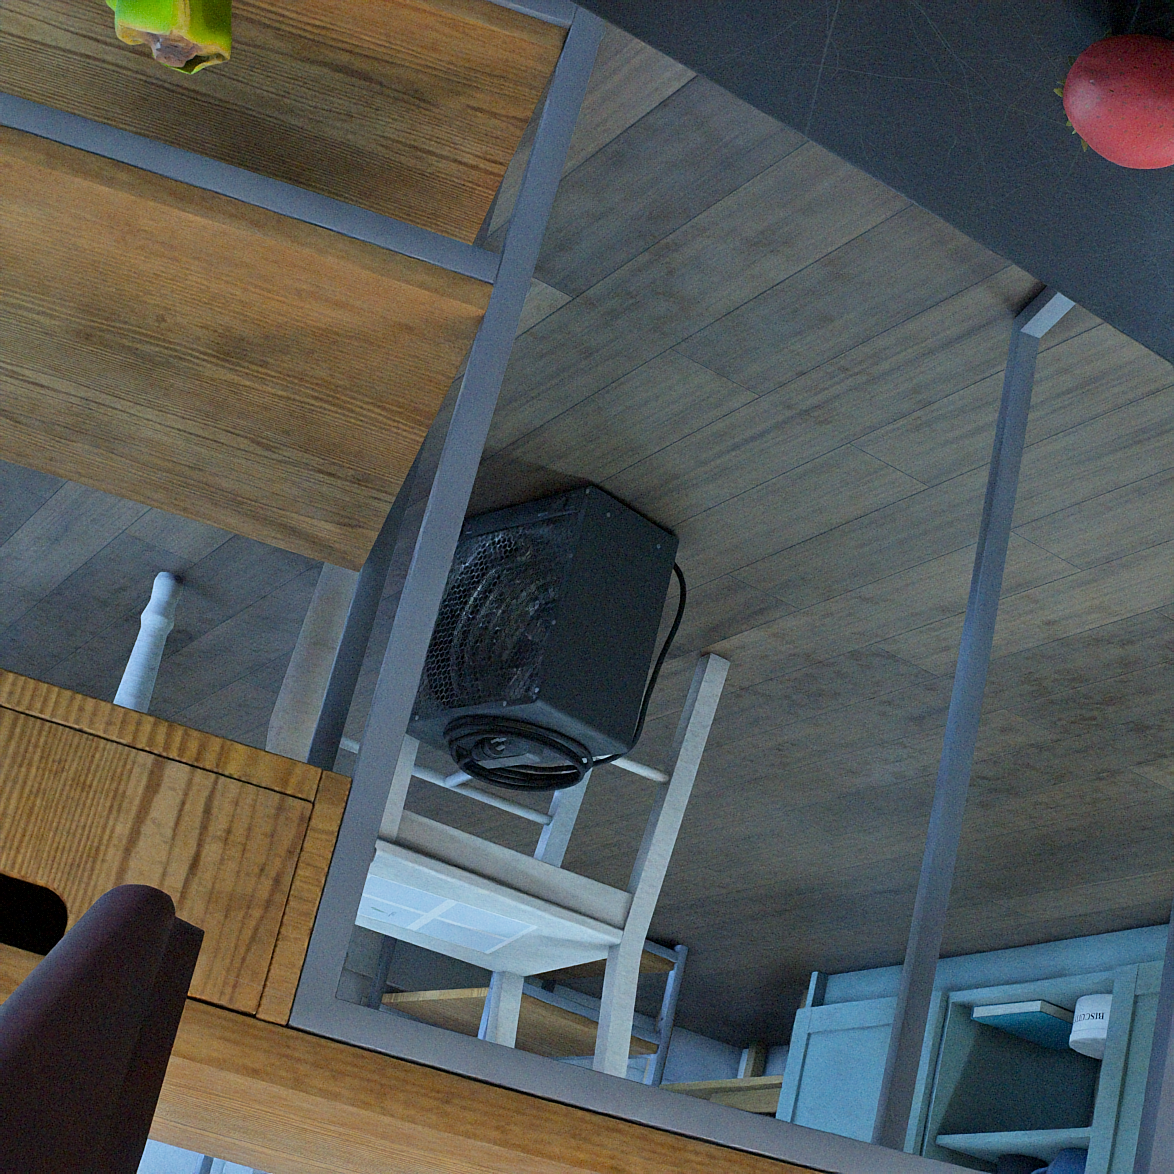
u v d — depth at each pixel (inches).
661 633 119.90
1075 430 89.16
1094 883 145.05
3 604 139.56
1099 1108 145.72
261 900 46.89
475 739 106.62
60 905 63.92
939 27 13.32
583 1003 210.83
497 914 113.65
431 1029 47.29
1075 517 96.42
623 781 145.89
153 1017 2.18
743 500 102.21
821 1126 173.22
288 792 47.87
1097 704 115.98
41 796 46.05
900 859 149.04
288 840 47.47
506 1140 47.07
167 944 2.32
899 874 152.35
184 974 2.29
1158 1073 52.71
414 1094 46.76
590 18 56.67
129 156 51.34
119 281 55.32
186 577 127.55
